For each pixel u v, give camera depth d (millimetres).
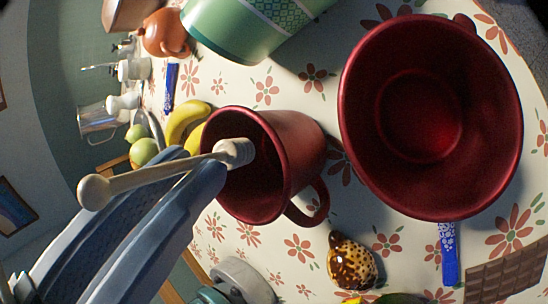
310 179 146
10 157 217
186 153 92
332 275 164
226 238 346
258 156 201
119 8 148
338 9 96
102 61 375
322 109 149
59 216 700
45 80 220
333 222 187
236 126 154
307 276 244
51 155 441
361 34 99
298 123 131
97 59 351
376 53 58
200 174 78
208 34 91
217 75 206
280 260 268
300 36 128
